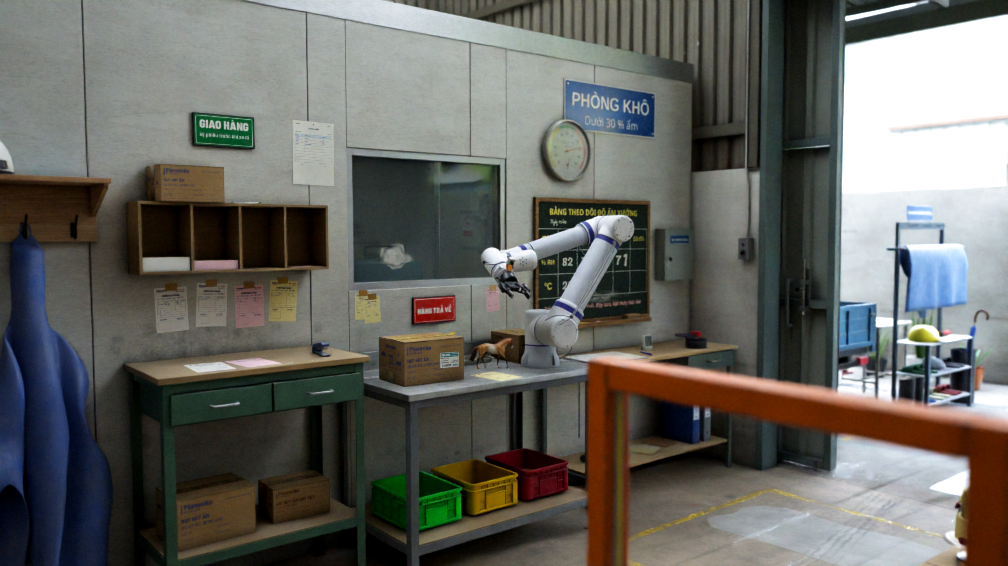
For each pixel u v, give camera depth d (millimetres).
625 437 1645
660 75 5373
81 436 3152
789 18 5334
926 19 7373
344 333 3993
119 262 3331
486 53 4466
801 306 5236
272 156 3722
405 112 4157
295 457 3858
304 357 3503
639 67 5241
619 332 5237
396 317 4177
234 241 3511
